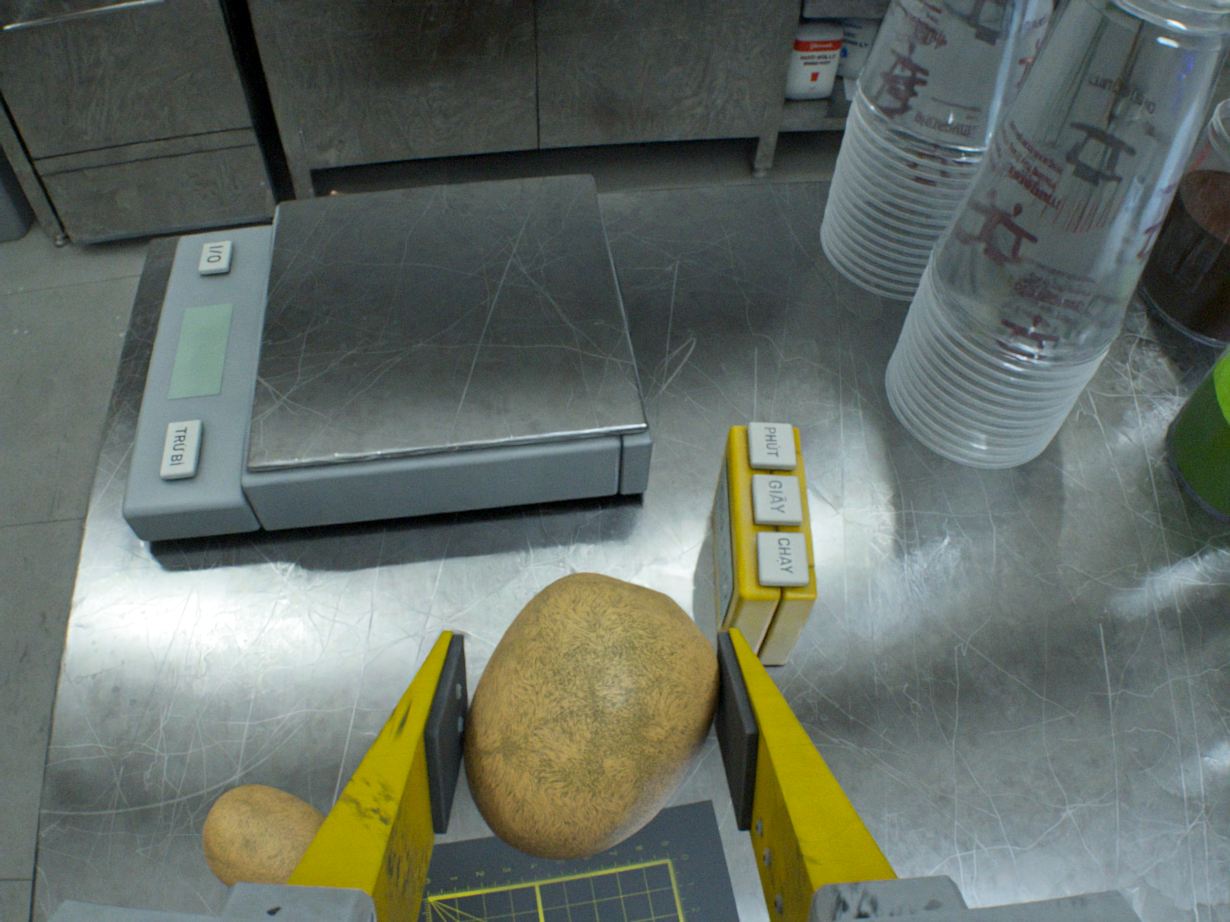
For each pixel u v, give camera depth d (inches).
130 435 17.29
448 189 18.97
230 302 17.87
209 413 16.17
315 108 65.44
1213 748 13.87
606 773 5.25
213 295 17.99
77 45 56.32
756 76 68.81
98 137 62.53
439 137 69.39
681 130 72.13
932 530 16.45
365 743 13.87
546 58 65.19
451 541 16.09
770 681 5.57
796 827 4.17
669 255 20.67
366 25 60.75
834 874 3.83
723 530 14.72
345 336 16.39
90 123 61.45
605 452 15.41
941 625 15.30
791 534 13.21
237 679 14.40
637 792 5.37
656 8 63.03
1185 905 12.32
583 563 15.90
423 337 16.41
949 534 16.41
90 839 12.67
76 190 65.88
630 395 15.71
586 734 5.24
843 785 13.64
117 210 68.20
